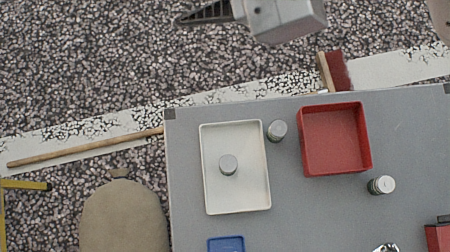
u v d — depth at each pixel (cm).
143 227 135.6
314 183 80.9
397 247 78.2
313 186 80.7
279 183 80.8
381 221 79.3
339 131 82.9
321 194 80.4
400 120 83.8
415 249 78.1
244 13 37.6
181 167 81.4
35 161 149.3
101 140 150.9
